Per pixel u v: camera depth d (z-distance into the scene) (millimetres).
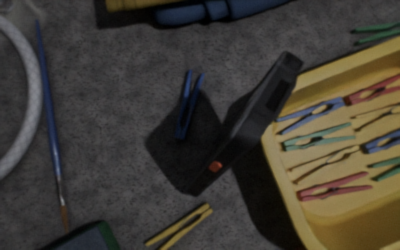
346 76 297
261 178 326
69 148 327
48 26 340
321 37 343
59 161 319
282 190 256
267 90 175
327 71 267
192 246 318
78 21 341
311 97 328
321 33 343
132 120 330
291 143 315
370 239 270
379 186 322
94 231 283
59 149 322
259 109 169
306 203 320
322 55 341
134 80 335
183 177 325
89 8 343
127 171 325
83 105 331
